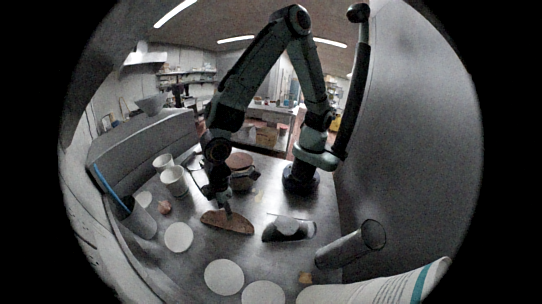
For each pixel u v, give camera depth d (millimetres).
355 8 115
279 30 125
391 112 222
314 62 199
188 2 507
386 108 245
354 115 303
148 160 384
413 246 60
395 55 152
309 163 386
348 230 309
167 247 186
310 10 960
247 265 212
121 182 230
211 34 1916
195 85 3349
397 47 130
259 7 1025
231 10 1048
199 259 195
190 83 2908
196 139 723
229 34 2094
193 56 2696
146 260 102
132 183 290
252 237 288
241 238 280
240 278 174
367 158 335
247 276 185
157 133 418
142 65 1262
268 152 2378
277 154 2348
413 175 127
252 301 123
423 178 98
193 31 1513
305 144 380
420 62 73
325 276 181
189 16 901
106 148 165
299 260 232
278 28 122
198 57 2911
